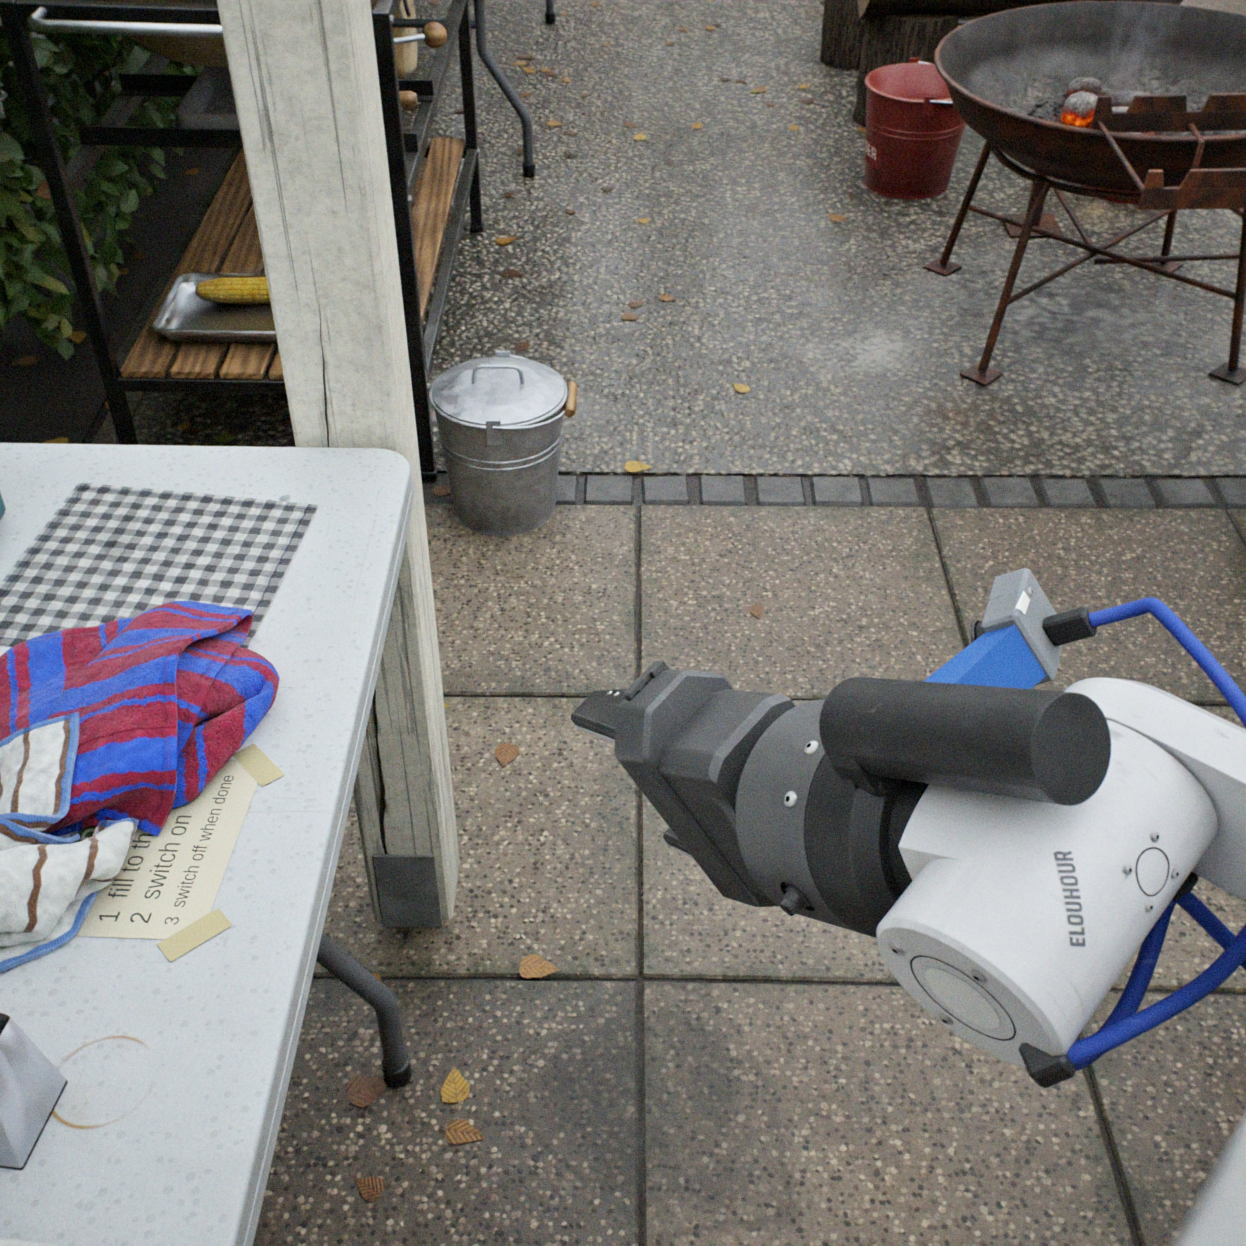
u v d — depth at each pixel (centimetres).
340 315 121.3
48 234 263.8
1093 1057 44.2
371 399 126.5
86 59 284.9
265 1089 78.5
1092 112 279.4
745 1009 169.1
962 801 47.2
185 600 111.0
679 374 284.7
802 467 258.8
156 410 273.2
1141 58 296.8
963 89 259.6
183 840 92.1
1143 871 44.4
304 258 118.0
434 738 154.7
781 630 222.9
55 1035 81.2
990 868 44.1
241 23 106.4
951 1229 149.2
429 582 149.4
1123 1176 154.1
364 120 111.5
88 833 92.6
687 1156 154.9
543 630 222.8
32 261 253.7
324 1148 155.7
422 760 155.5
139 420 270.4
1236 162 248.4
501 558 237.2
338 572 114.1
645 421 271.0
